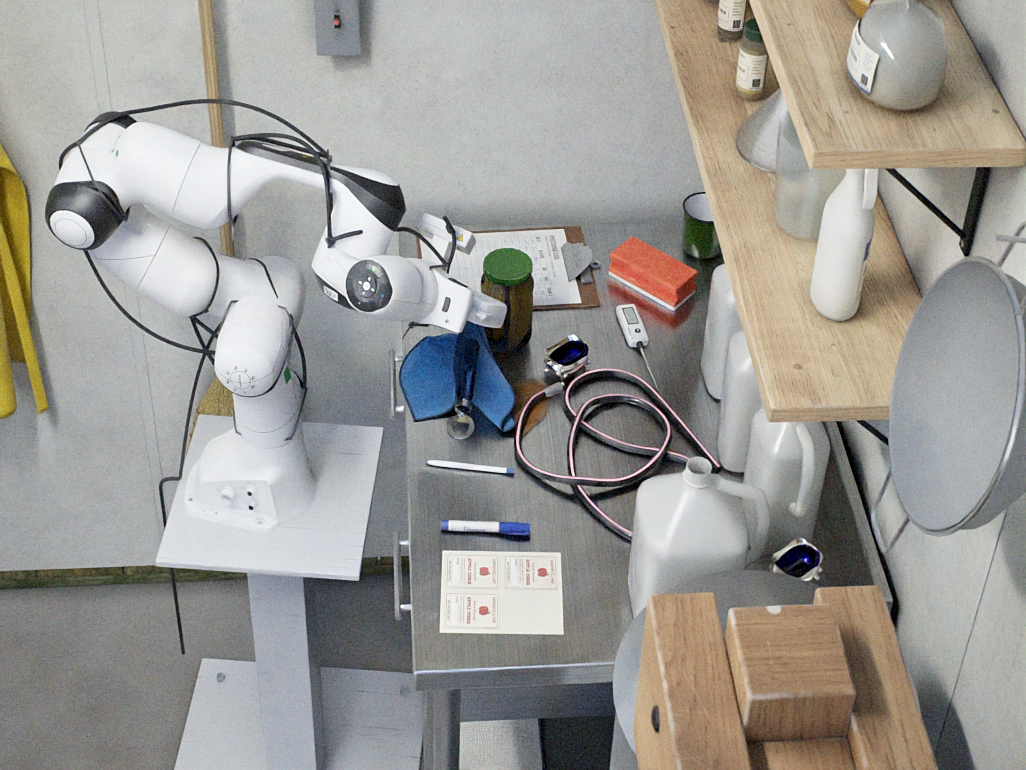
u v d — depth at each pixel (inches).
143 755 126.99
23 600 137.91
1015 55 71.27
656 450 101.28
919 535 85.67
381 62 111.43
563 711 95.69
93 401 127.00
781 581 81.28
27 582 138.42
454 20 110.02
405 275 91.16
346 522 106.64
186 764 125.96
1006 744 74.12
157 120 112.55
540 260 115.65
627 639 78.13
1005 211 72.82
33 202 115.62
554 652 89.75
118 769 125.94
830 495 97.63
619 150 117.48
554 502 98.25
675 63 100.49
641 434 103.01
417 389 105.07
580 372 107.14
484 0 109.33
